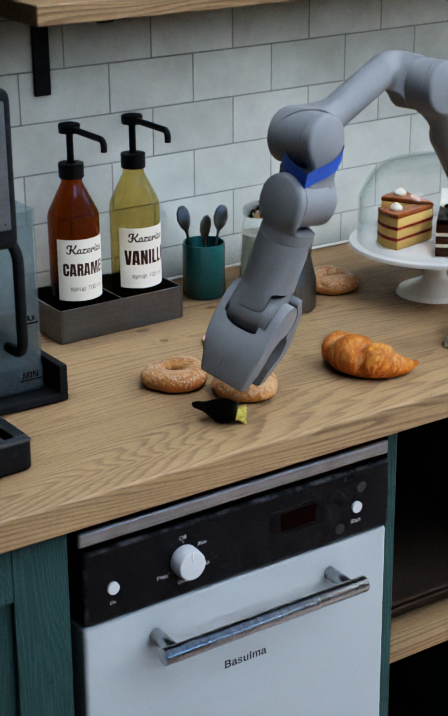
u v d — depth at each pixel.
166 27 2.310
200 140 2.406
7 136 1.662
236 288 1.833
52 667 1.786
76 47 2.233
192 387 1.997
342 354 2.033
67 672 1.801
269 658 1.998
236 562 1.908
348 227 2.638
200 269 2.335
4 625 1.738
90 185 2.315
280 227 1.773
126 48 2.281
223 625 1.933
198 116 2.391
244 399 1.960
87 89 2.263
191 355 2.132
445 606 2.281
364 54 2.546
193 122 2.389
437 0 2.603
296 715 2.059
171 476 1.778
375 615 2.092
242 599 1.939
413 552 2.410
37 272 2.306
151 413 1.939
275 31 2.428
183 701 1.931
